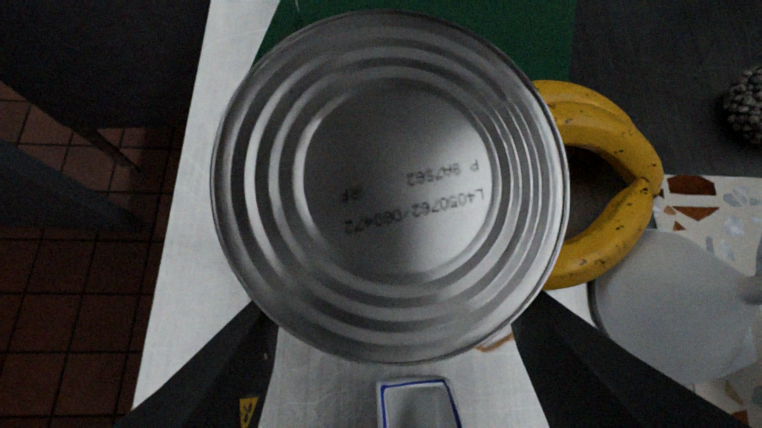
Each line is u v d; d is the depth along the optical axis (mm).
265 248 76
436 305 79
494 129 86
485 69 88
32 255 1147
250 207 77
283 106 80
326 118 81
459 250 81
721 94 388
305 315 75
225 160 77
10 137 1260
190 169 321
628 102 376
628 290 288
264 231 76
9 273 1126
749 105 356
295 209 78
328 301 76
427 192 82
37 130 1275
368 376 280
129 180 1243
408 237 80
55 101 859
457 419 230
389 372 282
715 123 376
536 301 92
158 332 279
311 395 273
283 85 81
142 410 69
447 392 246
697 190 349
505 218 83
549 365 87
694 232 335
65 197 893
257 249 76
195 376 76
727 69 399
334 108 81
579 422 78
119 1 629
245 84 80
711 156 363
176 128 1314
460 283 80
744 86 358
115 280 1141
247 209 77
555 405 87
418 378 263
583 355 75
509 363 290
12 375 1043
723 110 382
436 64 86
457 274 80
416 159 82
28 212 1019
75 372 1056
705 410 62
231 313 287
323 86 82
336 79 82
